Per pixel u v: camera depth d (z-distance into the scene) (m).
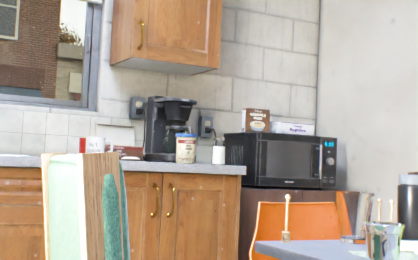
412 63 2.971
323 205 1.938
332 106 3.495
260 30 3.462
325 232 1.922
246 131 3.109
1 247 2.193
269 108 3.467
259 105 3.435
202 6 2.925
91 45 3.049
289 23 3.561
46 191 0.908
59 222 0.715
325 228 1.925
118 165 0.556
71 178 0.641
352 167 3.300
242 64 3.394
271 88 3.480
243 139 3.067
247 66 3.409
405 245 1.295
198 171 2.537
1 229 2.200
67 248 0.670
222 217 2.627
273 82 3.492
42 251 2.262
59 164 0.791
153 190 2.479
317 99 3.627
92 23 3.063
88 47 3.017
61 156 0.810
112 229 0.550
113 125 2.962
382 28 3.178
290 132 3.189
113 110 3.020
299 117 3.567
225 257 2.625
